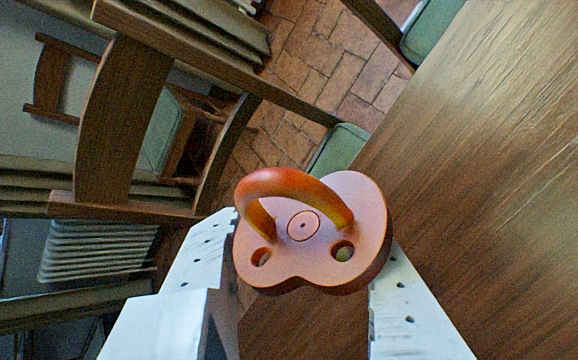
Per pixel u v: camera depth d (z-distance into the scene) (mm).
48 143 1485
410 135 235
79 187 505
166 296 59
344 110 1210
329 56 1295
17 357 2034
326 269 74
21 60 1233
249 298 1514
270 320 325
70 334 2485
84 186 509
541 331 170
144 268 2266
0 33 1150
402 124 241
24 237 1725
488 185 195
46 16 1191
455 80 216
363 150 264
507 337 181
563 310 165
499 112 195
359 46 1189
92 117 466
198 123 1890
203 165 1973
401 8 1076
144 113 508
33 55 1244
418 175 228
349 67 1213
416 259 223
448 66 220
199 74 1431
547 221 173
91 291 1969
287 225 90
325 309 276
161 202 1779
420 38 560
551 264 170
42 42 1194
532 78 184
